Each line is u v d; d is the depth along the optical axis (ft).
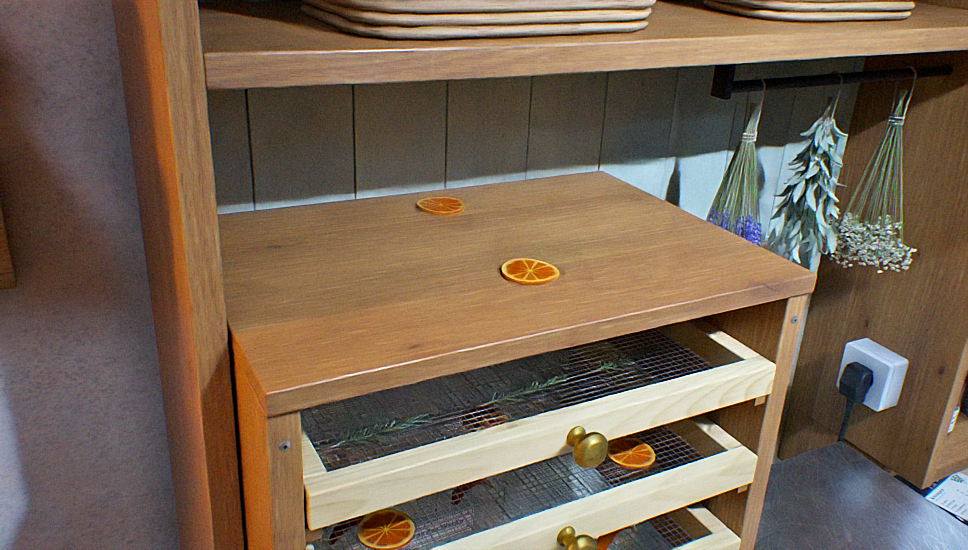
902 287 4.226
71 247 2.796
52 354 2.896
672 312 2.470
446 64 2.189
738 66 3.844
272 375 1.986
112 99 2.690
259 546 2.275
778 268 2.754
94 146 2.716
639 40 2.462
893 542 3.711
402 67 2.134
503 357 2.219
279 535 2.107
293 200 3.051
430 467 2.247
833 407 4.721
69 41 2.575
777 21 3.023
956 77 3.830
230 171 2.905
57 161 2.681
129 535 3.293
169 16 1.826
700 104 3.819
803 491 3.998
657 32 2.622
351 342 2.150
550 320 2.322
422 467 2.233
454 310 2.347
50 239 2.756
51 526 3.126
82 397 3.001
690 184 3.975
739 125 3.985
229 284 2.423
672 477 2.825
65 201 2.735
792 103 4.100
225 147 2.867
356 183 3.147
